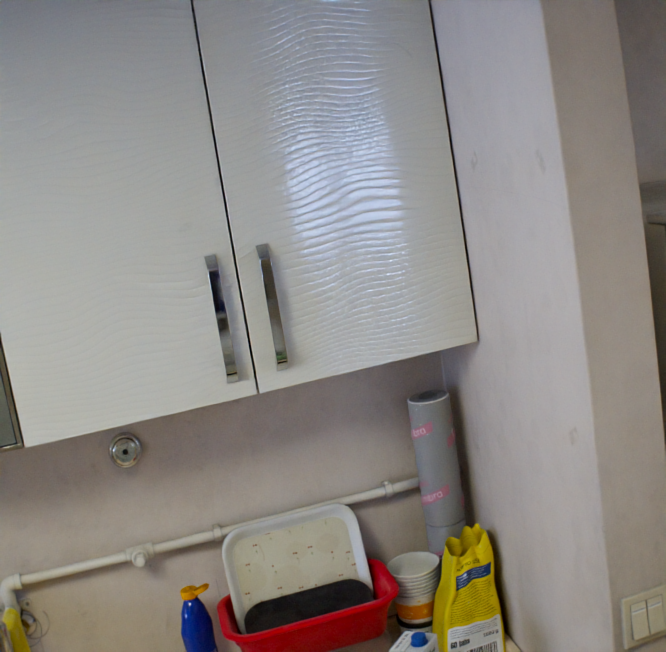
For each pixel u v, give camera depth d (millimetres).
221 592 2040
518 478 1739
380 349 1766
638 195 1350
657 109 2122
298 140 1685
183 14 1614
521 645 1891
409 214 1746
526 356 1591
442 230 1763
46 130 1589
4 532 1922
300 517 2012
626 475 1403
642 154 2127
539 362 1540
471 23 1540
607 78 1318
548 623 1712
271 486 2035
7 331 1616
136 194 1636
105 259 1638
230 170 1666
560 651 1673
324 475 2057
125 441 1937
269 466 2028
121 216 1635
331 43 1676
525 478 1702
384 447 2079
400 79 1711
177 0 1609
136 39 1602
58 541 1950
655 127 2126
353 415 2054
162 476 1981
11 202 1591
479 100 1576
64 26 1573
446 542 1945
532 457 1649
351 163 1711
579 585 1534
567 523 1541
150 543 1961
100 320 1649
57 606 1966
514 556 1839
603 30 1307
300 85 1673
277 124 1674
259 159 1675
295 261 1711
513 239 1551
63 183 1606
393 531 2109
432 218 1756
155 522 1990
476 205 1691
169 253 1661
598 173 1332
